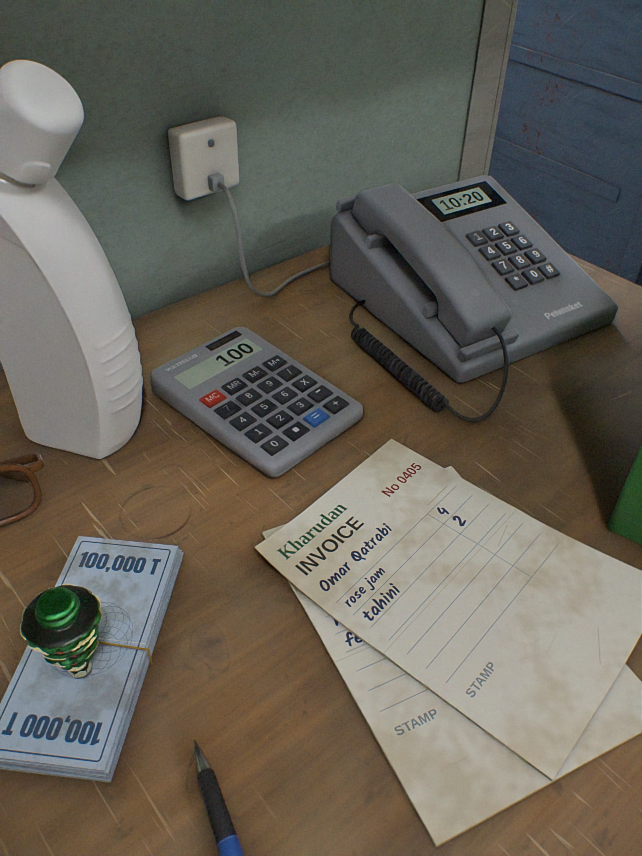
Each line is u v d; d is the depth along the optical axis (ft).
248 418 1.778
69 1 1.643
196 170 1.990
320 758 1.221
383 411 1.896
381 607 1.429
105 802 1.162
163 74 1.874
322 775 1.201
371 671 1.334
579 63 5.933
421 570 1.498
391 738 1.241
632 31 5.489
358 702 1.289
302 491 1.678
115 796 1.169
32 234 1.382
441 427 1.854
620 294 2.358
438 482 1.687
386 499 1.644
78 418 1.661
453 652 1.358
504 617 1.418
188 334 2.139
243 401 1.822
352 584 1.468
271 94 2.115
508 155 6.840
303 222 2.460
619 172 6.013
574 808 1.170
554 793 1.187
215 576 1.495
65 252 1.424
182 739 1.241
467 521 1.600
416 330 2.051
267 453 1.708
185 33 1.855
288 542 1.537
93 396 1.597
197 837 1.127
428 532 1.574
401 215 2.066
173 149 1.958
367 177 2.545
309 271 2.412
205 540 1.564
